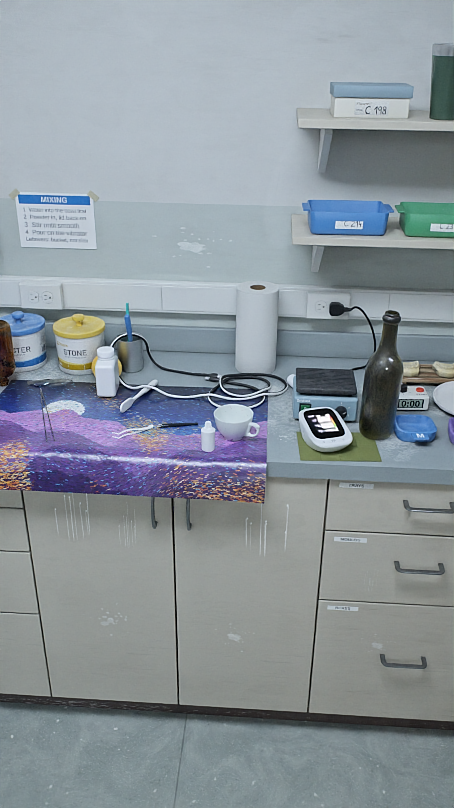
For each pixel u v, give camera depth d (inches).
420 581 68.36
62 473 63.31
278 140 72.50
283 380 76.12
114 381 71.90
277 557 68.13
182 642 73.96
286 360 81.35
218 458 62.87
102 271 79.98
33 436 65.74
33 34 69.49
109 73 70.65
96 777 74.97
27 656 76.32
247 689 76.49
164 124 72.49
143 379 76.65
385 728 80.58
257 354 76.74
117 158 74.30
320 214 67.35
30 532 68.63
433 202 74.32
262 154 73.22
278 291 75.17
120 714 81.77
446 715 76.39
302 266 78.28
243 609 71.38
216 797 73.21
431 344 80.63
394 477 62.64
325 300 77.63
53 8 68.35
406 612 70.22
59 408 70.62
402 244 67.44
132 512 66.79
